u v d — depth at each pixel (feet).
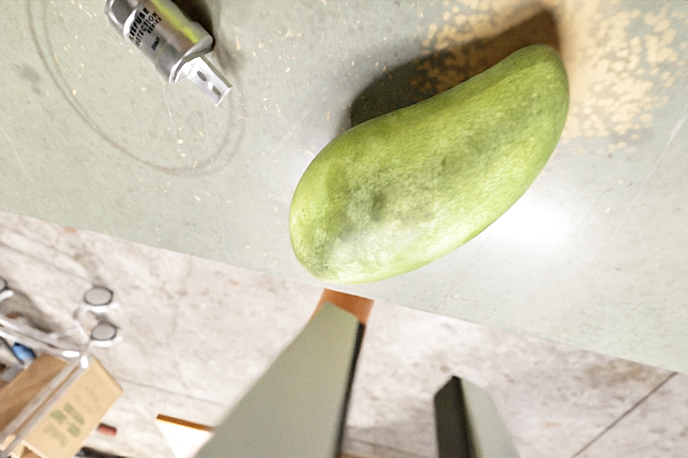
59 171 0.854
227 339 5.983
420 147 0.508
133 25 0.528
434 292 0.875
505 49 0.535
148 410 8.591
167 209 0.866
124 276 5.413
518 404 5.610
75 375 5.513
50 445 6.671
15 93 0.741
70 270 5.573
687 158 0.584
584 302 0.809
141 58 0.647
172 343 6.399
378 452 7.679
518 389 5.367
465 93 0.497
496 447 0.186
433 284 0.859
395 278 0.870
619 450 5.901
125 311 6.022
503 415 5.884
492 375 5.271
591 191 0.647
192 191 0.817
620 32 0.498
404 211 0.537
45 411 5.129
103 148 0.788
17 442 4.826
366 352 5.490
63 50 0.664
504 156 0.500
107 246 5.045
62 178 0.866
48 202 0.928
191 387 7.375
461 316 0.910
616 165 0.611
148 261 5.086
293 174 0.740
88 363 5.645
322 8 0.547
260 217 0.828
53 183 0.882
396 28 0.546
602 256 0.727
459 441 0.184
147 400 8.222
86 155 0.808
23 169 0.871
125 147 0.775
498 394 5.542
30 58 0.686
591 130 0.583
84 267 5.457
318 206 0.571
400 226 0.550
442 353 5.164
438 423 0.211
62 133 0.783
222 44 0.606
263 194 0.786
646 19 0.486
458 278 0.833
